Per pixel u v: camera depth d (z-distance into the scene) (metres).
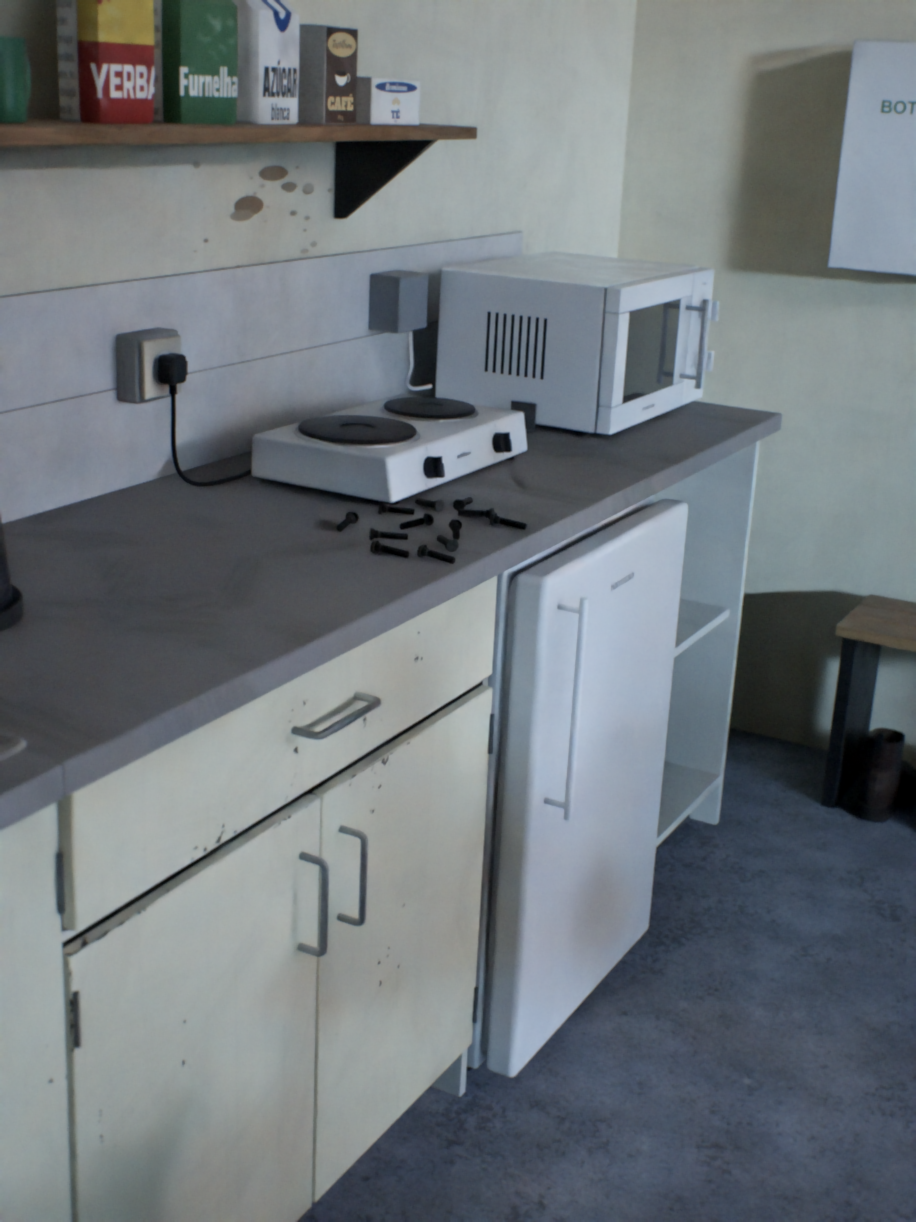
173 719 1.543
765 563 3.790
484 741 2.244
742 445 2.944
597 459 2.662
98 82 1.952
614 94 3.592
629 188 3.720
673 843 3.320
